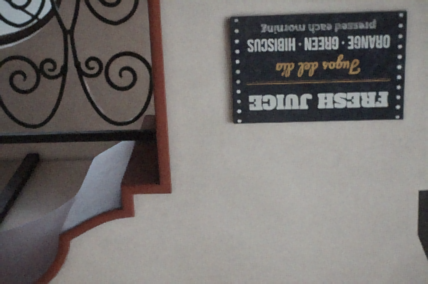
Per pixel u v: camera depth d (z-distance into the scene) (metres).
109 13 6.156
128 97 6.369
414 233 3.344
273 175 3.289
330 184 3.290
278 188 3.307
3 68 6.338
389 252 3.378
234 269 3.438
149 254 3.433
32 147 6.546
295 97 3.162
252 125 3.223
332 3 3.049
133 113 6.410
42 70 3.652
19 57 3.637
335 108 3.169
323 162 3.260
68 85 6.359
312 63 3.114
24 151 6.560
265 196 3.321
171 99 3.203
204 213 3.359
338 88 3.142
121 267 3.460
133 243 3.420
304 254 3.399
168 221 3.379
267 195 3.319
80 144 6.518
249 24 3.076
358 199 3.306
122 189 3.309
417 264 3.390
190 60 3.148
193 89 3.185
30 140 3.753
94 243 3.428
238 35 3.092
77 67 3.639
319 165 3.265
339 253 3.390
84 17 6.175
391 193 3.291
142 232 3.401
